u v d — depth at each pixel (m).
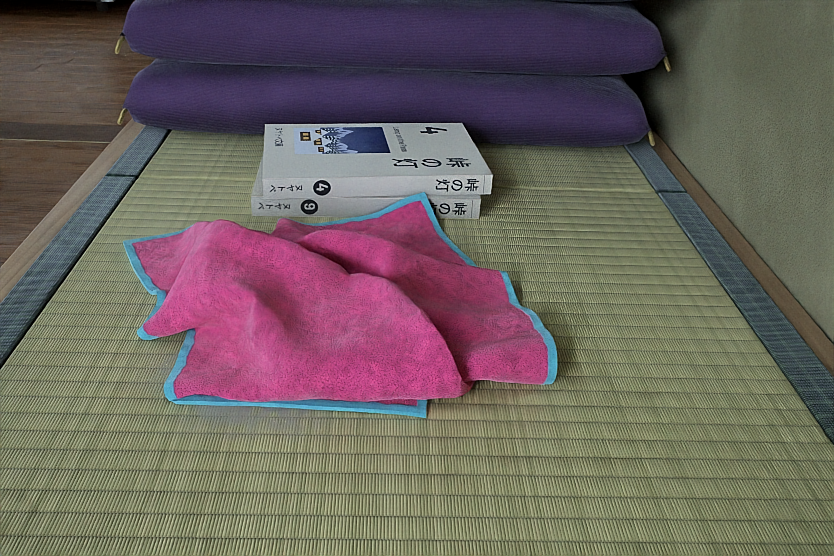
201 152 0.763
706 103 0.755
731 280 0.586
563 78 0.788
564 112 0.777
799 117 0.584
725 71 0.714
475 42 0.755
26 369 0.460
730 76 0.703
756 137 0.651
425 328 0.446
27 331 0.496
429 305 0.504
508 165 0.767
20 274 0.560
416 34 0.751
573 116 0.777
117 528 0.361
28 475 0.387
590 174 0.756
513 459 0.411
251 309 0.457
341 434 0.423
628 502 0.388
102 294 0.534
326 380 0.428
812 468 0.415
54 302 0.523
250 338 0.452
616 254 0.615
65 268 0.561
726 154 0.708
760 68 0.647
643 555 0.360
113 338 0.490
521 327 0.492
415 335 0.445
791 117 0.595
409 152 0.690
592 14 0.761
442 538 0.364
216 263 0.478
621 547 0.364
